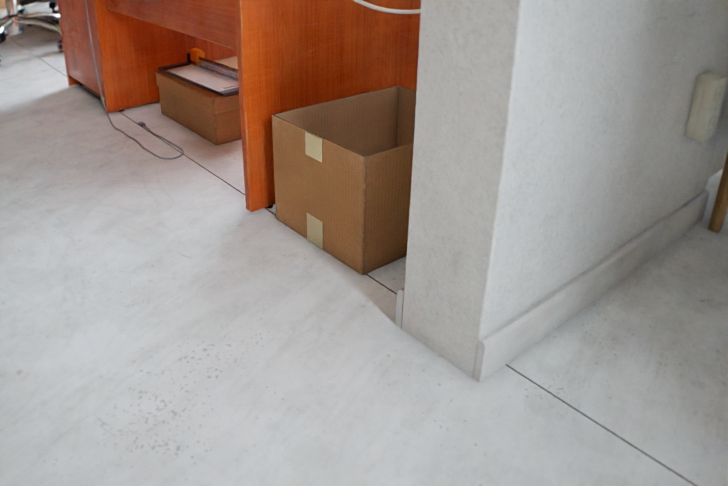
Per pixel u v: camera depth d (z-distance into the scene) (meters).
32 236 1.217
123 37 1.805
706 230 1.287
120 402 0.828
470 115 0.747
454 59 0.739
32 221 1.273
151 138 1.693
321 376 0.890
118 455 0.746
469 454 0.765
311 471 0.740
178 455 0.753
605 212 0.974
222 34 1.251
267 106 1.231
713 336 0.964
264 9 1.139
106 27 1.758
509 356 0.912
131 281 1.087
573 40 0.732
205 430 0.792
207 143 1.660
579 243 0.951
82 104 1.972
